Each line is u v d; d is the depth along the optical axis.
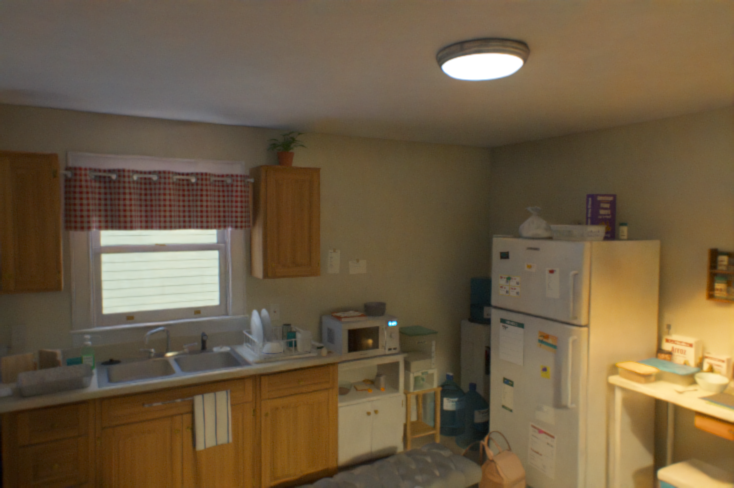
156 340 3.433
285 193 3.500
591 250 3.008
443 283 4.562
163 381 2.884
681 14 1.649
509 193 4.543
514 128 3.717
